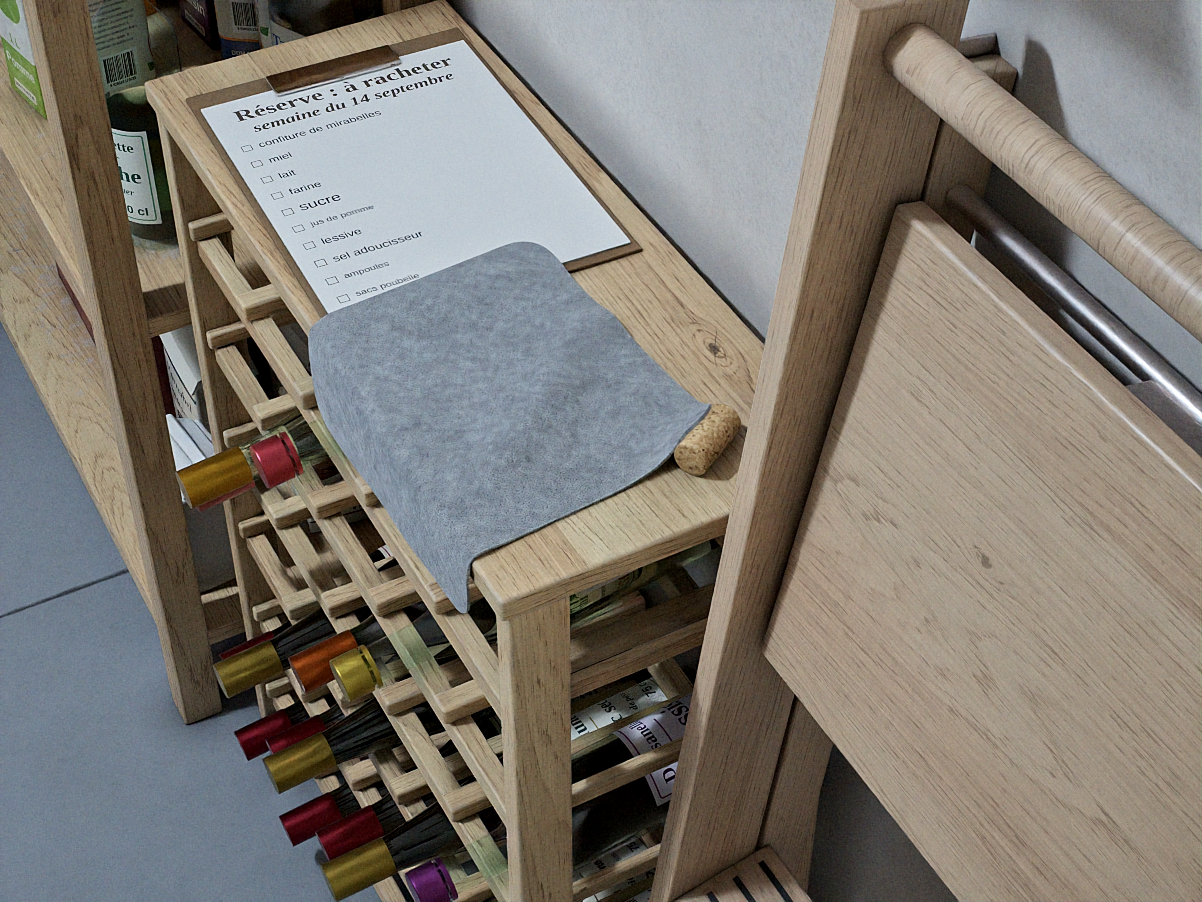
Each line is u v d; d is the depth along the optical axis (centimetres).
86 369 225.7
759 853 135.9
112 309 168.4
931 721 107.0
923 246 100.4
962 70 92.4
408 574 138.2
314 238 139.4
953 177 103.6
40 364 226.3
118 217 163.1
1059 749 98.5
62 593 217.4
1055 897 100.8
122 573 219.5
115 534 207.5
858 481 108.8
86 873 191.9
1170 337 97.3
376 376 129.6
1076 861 98.9
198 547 196.9
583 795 135.9
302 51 157.0
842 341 107.4
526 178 144.4
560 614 119.2
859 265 104.2
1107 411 91.3
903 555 106.5
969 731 104.4
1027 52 99.9
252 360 219.5
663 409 127.4
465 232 139.9
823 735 131.3
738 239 134.6
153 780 199.8
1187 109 90.8
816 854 157.6
